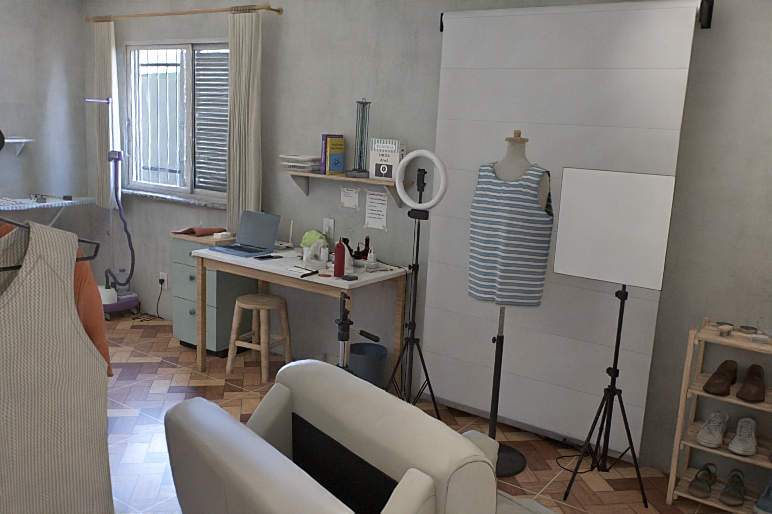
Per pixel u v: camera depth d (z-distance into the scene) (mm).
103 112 5200
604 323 3276
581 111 3217
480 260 3115
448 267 3723
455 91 3574
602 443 3353
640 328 3183
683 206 3135
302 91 4315
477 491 1076
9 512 1037
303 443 1337
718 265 3082
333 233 4307
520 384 3564
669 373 3262
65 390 1068
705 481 3004
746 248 3010
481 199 3112
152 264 5387
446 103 3612
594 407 3353
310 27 4216
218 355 4587
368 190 4122
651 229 2575
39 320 1023
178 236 4558
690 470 3210
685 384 2935
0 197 5190
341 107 4159
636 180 2583
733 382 3005
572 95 3232
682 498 3096
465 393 3759
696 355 3183
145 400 3849
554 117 3294
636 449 3262
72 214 5675
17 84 5169
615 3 3097
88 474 1115
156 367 4352
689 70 3050
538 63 3308
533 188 2985
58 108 5449
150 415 3663
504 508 1814
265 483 1031
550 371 3461
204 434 1183
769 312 2991
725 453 2880
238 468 1076
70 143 5571
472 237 3198
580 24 3173
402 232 4021
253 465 1075
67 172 5587
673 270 3194
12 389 1010
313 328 4512
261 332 4179
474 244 3182
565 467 3327
